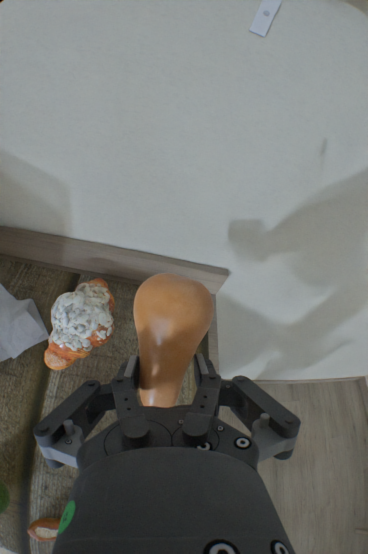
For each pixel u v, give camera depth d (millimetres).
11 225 360
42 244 377
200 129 249
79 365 332
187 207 346
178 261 434
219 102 221
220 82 202
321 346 855
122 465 53
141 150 270
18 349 299
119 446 85
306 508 900
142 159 281
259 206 341
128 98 215
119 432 94
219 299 557
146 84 203
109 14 132
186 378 375
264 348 842
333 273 470
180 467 52
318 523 835
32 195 313
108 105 219
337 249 409
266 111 226
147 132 251
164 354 163
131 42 162
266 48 165
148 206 344
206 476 50
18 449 225
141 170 294
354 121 217
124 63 181
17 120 213
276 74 188
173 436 94
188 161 284
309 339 784
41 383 295
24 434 241
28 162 266
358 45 138
